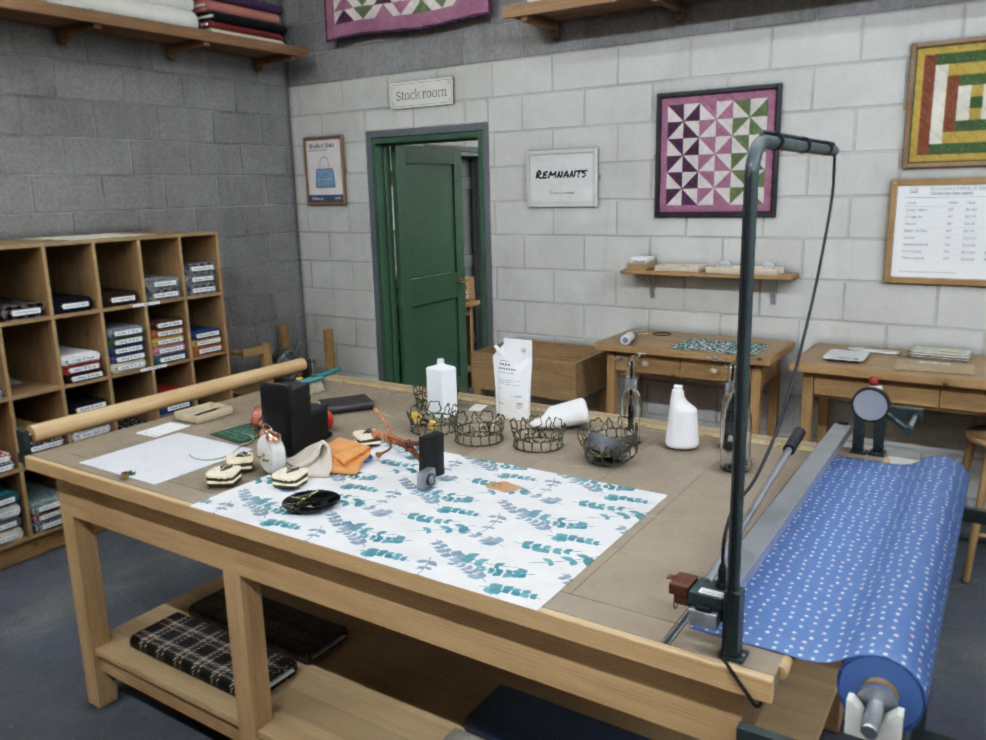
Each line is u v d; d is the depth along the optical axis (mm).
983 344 3679
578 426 2741
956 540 1817
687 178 4261
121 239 4106
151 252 4534
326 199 5690
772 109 3965
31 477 4257
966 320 3695
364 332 5751
